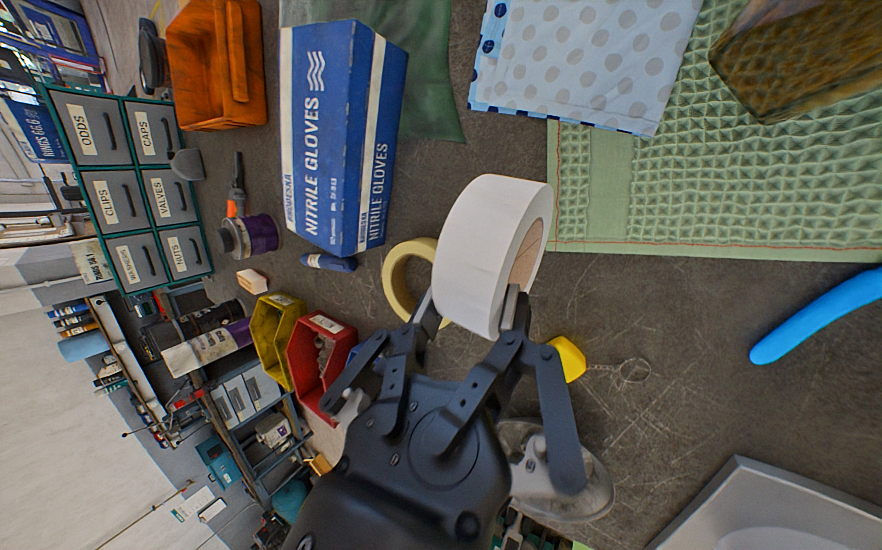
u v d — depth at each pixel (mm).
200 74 427
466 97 212
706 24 121
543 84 175
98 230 494
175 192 612
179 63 395
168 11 2178
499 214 132
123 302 1848
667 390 194
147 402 1937
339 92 194
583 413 242
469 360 300
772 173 125
